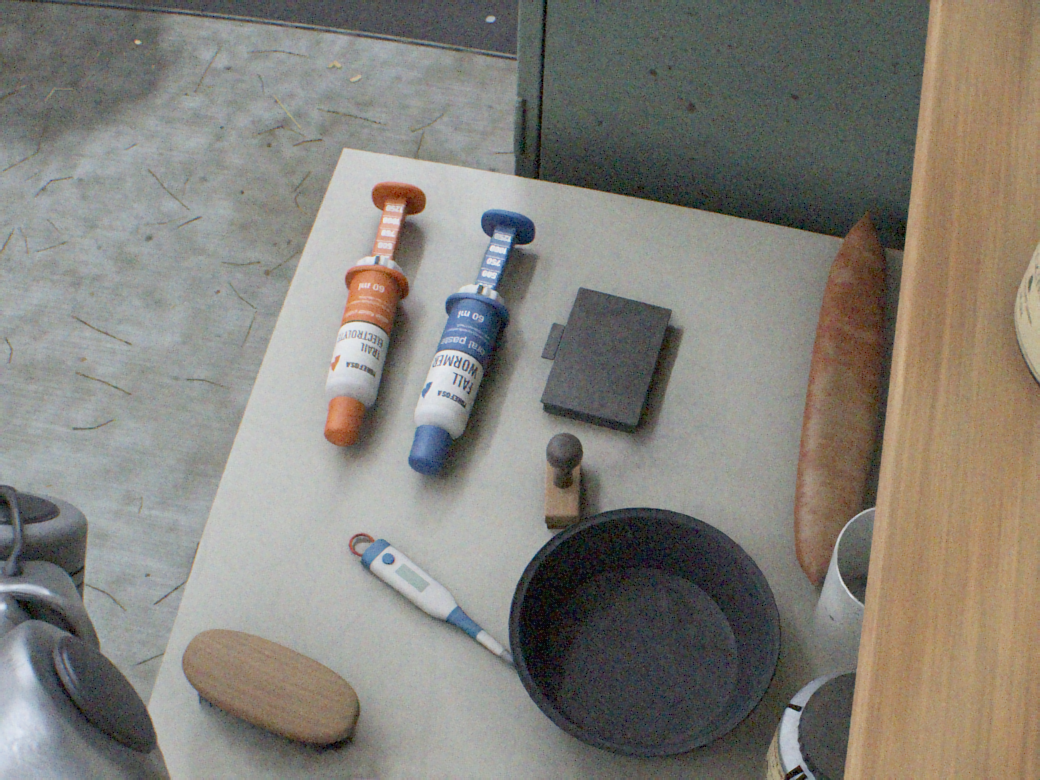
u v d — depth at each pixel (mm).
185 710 976
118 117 2298
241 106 2340
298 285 1133
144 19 2400
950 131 577
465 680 1016
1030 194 569
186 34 2395
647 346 1135
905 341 529
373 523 1056
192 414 2084
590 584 1055
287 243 2233
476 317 1098
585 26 1110
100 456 2034
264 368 1097
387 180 1188
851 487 1088
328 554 1040
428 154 2345
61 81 2317
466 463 1087
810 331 1183
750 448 1128
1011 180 570
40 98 2296
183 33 2395
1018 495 508
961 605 487
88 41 2363
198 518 2017
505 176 1207
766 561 1089
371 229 1165
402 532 1056
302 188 2283
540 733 1008
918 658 476
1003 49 603
